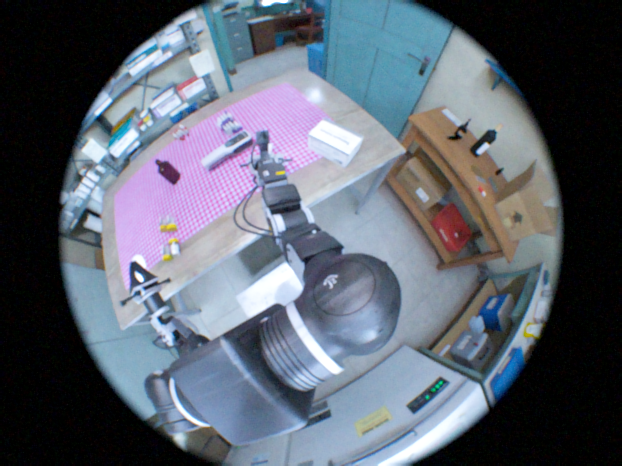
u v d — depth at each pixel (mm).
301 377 136
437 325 1225
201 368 113
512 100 403
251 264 1363
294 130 712
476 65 455
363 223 1454
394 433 427
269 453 584
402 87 1004
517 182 549
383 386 848
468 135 803
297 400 124
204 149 694
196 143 706
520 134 477
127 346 537
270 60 2219
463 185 771
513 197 523
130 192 647
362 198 1275
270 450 616
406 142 973
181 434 548
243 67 2175
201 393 105
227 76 1027
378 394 797
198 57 529
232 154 651
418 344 1189
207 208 619
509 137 565
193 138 717
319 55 1442
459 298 1278
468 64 495
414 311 1267
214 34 624
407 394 649
